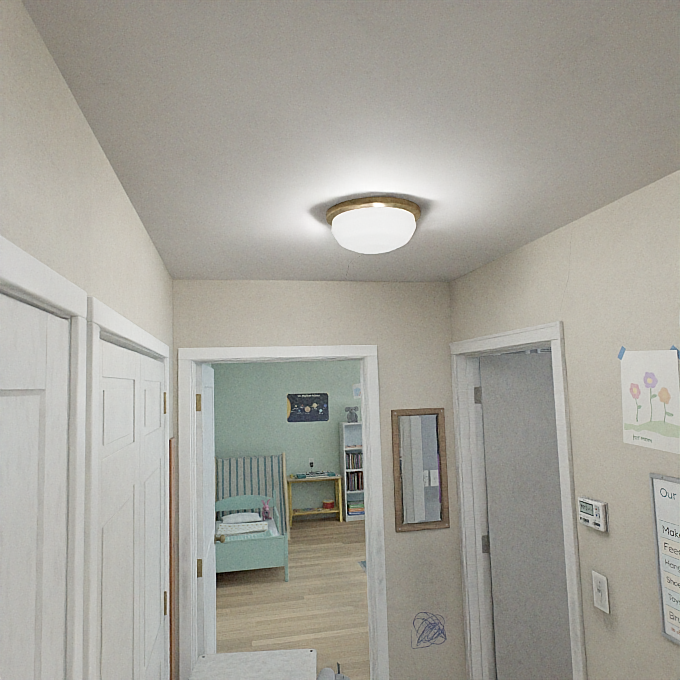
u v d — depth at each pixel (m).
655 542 1.485
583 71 0.940
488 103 1.039
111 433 1.245
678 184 1.411
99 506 1.121
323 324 2.733
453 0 0.755
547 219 1.811
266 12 0.767
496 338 2.359
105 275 1.201
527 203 1.640
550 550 2.660
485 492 2.783
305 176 1.374
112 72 0.900
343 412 7.797
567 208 1.700
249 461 6.923
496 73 0.938
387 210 1.558
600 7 0.779
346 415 7.802
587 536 1.791
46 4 0.738
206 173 1.335
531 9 0.778
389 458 2.738
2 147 0.662
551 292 1.975
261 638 4.012
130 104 1.003
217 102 1.005
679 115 1.111
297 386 7.695
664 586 1.460
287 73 0.919
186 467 2.519
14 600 0.685
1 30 0.664
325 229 1.848
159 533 2.032
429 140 1.191
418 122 1.107
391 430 2.754
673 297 1.431
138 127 1.091
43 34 0.800
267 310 2.681
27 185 0.743
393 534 2.706
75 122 0.980
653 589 1.512
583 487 1.808
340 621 4.259
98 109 1.017
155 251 2.012
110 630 1.210
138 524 1.579
